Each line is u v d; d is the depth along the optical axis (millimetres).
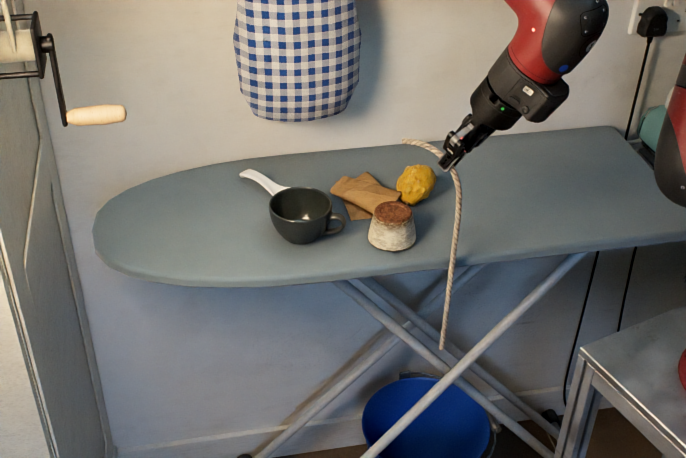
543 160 1713
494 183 1644
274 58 1467
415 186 1545
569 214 1566
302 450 2226
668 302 2196
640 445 2271
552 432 2199
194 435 2138
